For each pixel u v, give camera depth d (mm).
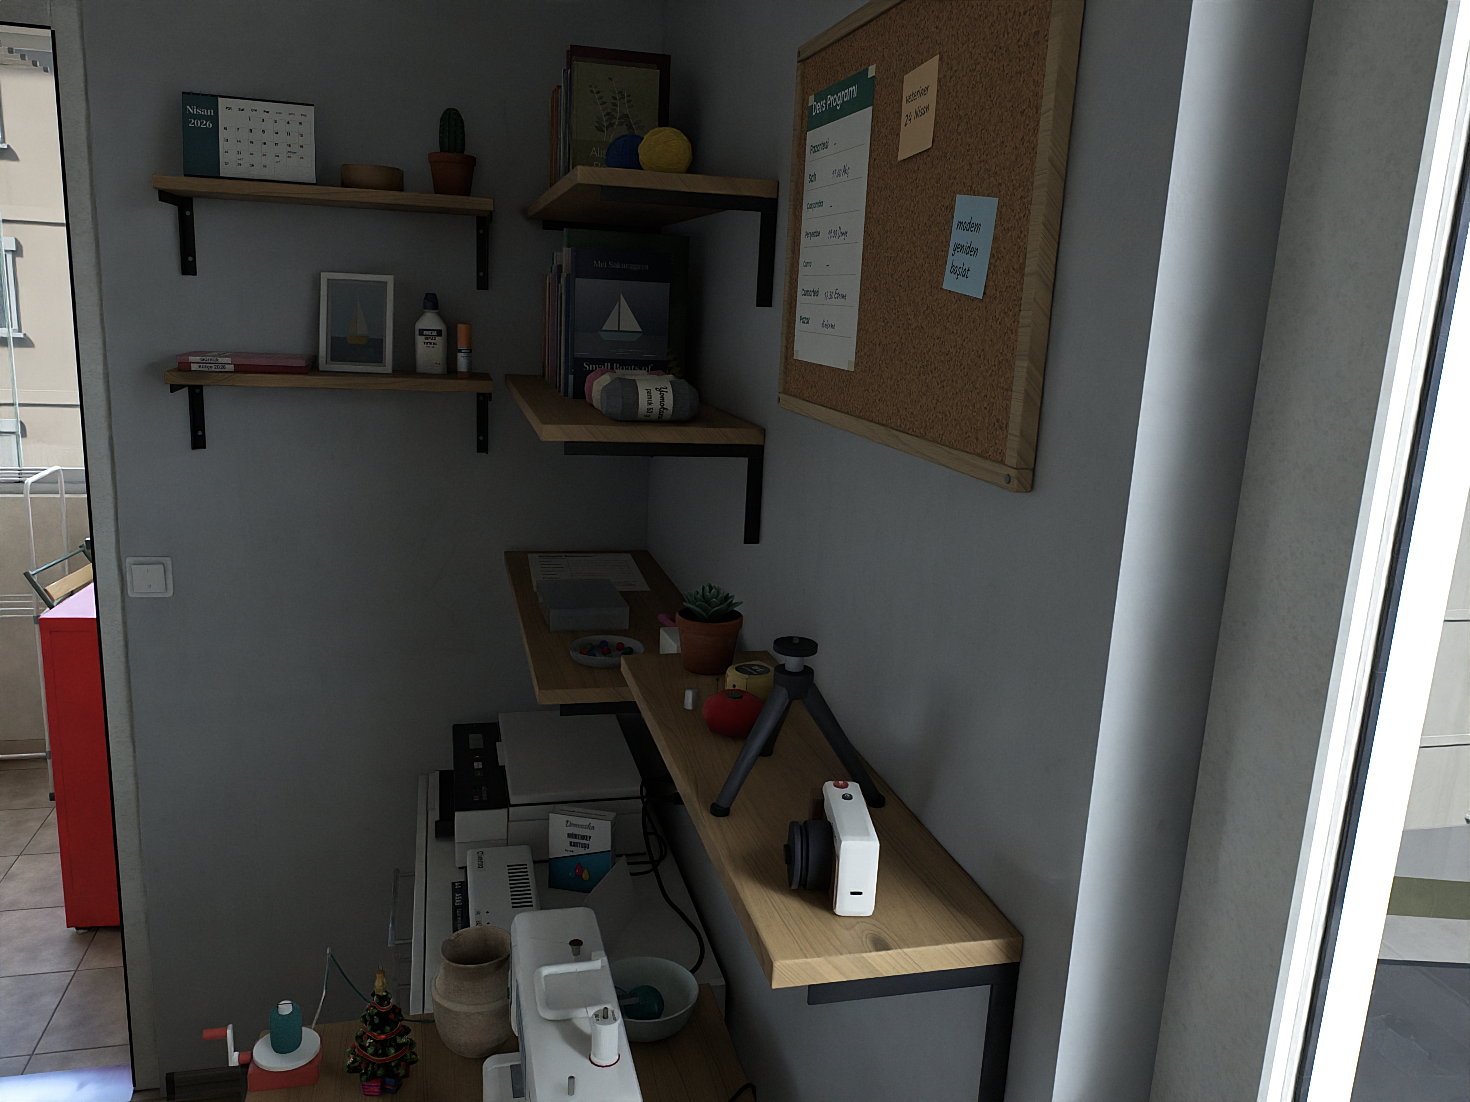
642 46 2190
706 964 1759
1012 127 845
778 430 1474
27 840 3476
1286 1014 688
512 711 2427
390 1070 1403
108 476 2155
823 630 1307
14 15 1954
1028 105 822
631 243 1845
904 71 1039
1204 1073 752
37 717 4027
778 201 1466
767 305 1494
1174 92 678
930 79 983
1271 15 675
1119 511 736
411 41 2089
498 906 1762
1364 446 618
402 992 2511
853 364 1170
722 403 1764
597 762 2151
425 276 2186
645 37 2188
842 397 1205
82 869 2963
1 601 3771
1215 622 764
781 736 1227
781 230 1454
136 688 2225
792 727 1255
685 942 1816
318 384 1995
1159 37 692
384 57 2083
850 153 1173
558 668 1624
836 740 1062
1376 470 614
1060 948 811
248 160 1951
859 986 834
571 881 1949
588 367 1802
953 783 978
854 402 1170
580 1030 1129
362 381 2012
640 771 2518
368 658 2325
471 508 2308
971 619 943
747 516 1554
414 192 1965
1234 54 675
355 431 2219
